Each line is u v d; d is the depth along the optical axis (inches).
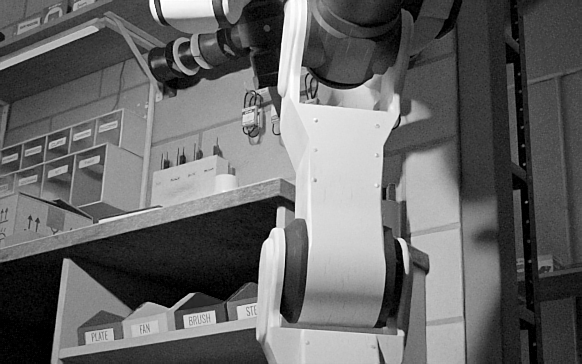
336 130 57.67
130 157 108.11
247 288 74.89
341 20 55.93
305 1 58.40
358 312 54.92
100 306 84.79
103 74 119.12
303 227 55.20
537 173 180.20
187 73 105.53
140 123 110.38
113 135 112.49
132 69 116.25
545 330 170.09
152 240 79.79
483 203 84.11
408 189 88.52
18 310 100.43
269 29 73.46
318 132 57.45
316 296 54.17
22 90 124.90
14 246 85.83
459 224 84.48
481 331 80.56
